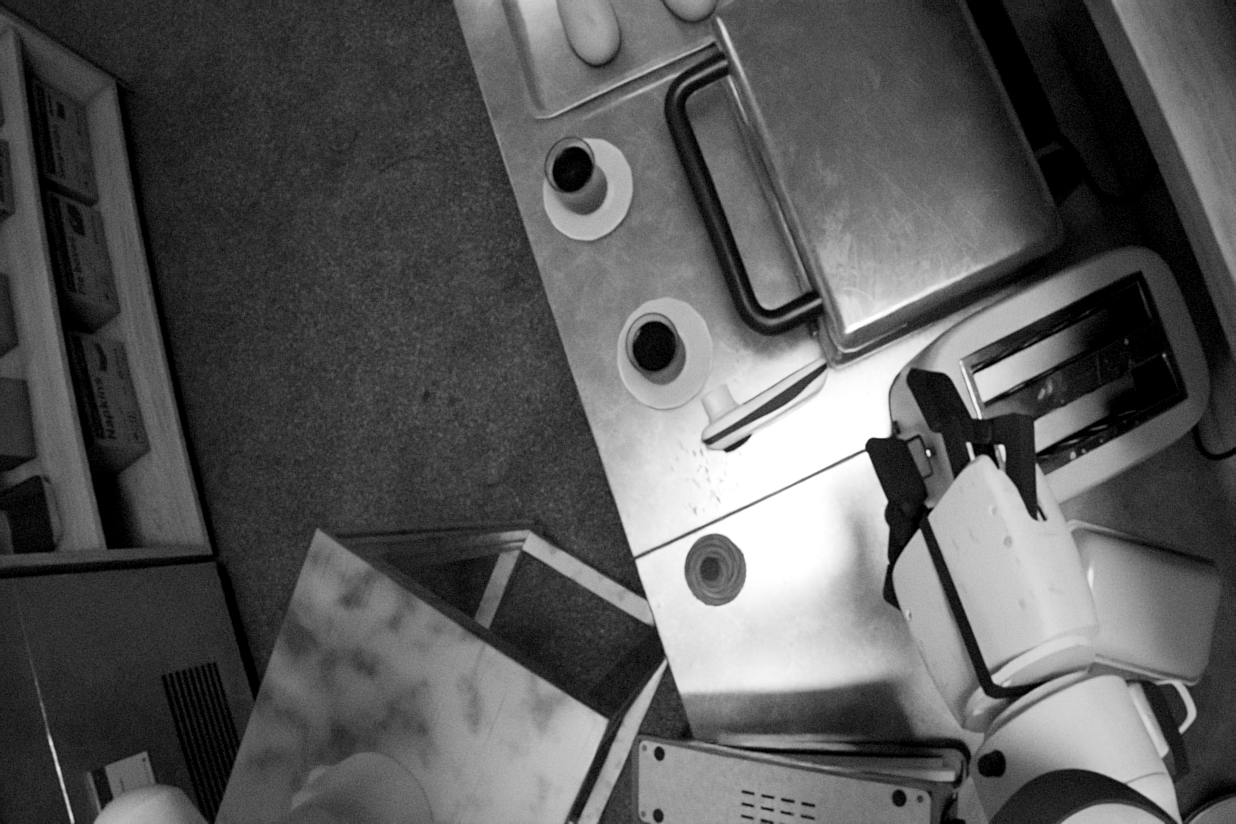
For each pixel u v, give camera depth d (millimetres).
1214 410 813
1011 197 741
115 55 2189
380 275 1977
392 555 1131
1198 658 757
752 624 895
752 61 793
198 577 1813
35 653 1294
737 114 890
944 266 749
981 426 447
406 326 1956
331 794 836
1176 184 419
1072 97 871
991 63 755
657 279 939
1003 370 754
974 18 772
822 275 770
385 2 2034
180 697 1617
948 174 753
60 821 1221
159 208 2114
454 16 1996
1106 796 250
